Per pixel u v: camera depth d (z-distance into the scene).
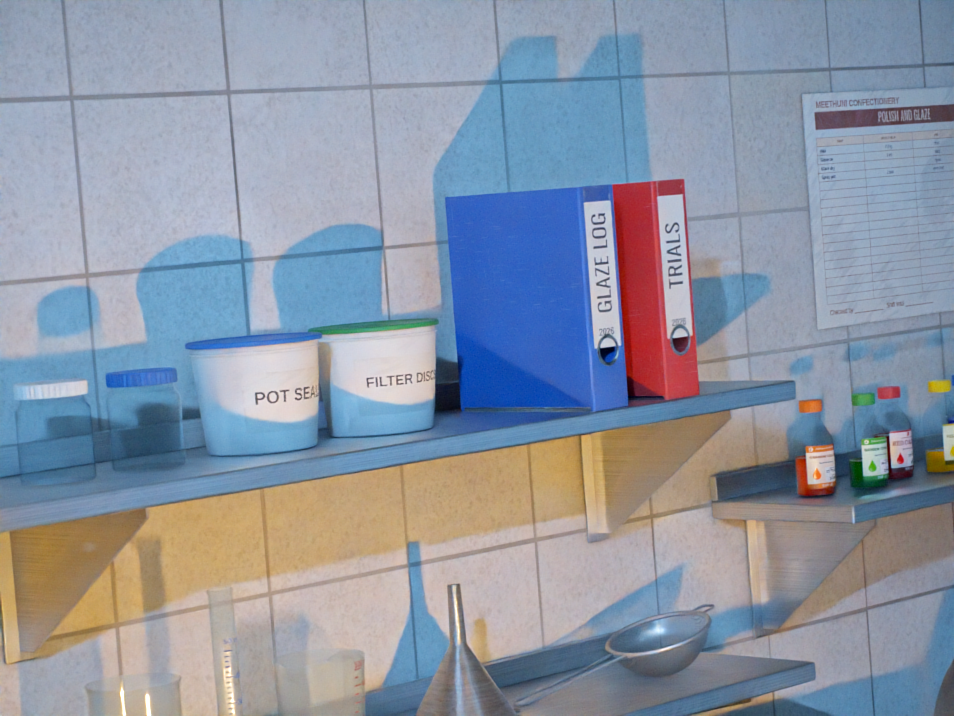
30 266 2.734
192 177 2.875
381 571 3.055
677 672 3.145
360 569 3.032
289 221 2.966
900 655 3.700
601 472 3.273
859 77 3.649
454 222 3.054
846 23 3.631
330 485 3.003
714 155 3.447
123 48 2.815
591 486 3.280
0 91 2.712
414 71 3.094
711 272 3.441
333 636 3.004
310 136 2.987
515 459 3.200
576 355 2.943
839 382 3.615
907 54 3.721
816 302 3.578
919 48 3.740
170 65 2.857
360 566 3.032
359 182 3.036
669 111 3.389
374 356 2.818
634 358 3.041
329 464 2.668
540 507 3.227
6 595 2.705
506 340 3.015
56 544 2.655
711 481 3.429
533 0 3.226
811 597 3.571
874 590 3.662
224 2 2.907
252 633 2.926
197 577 2.875
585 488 3.273
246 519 2.921
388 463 2.721
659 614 3.214
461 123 3.144
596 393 2.935
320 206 2.996
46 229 2.748
